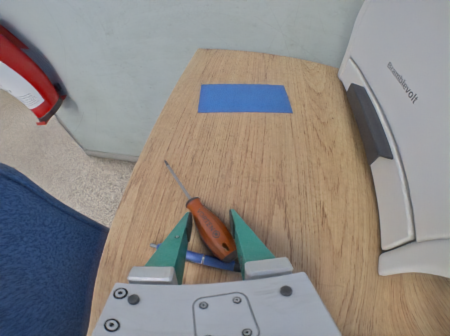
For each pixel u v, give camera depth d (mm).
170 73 549
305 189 223
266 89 313
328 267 178
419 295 147
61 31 381
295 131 268
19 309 131
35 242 137
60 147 1205
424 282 153
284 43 412
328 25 330
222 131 267
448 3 114
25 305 134
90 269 232
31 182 138
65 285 180
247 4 335
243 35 414
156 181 229
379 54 179
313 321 60
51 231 163
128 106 703
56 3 328
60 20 357
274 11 339
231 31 409
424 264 102
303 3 297
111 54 486
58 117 803
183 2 341
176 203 215
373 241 188
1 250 111
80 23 362
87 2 318
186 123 276
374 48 188
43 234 150
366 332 134
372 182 227
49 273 154
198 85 322
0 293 116
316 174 233
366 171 235
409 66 130
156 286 84
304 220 205
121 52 482
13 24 388
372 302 151
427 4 125
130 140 923
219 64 357
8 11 367
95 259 241
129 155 1063
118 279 172
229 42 438
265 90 311
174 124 275
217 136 263
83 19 353
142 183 228
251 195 220
